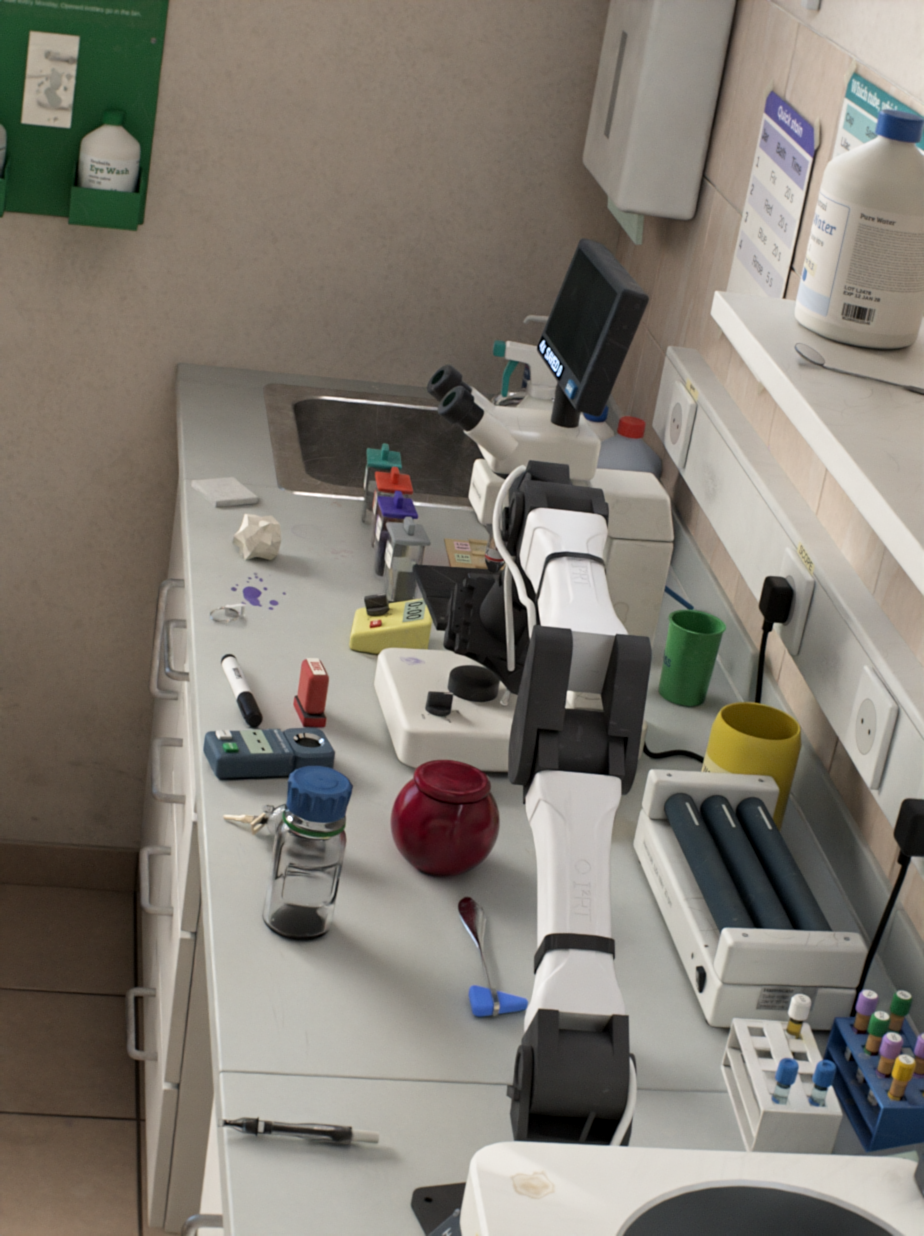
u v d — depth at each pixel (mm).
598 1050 1563
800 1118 1694
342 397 3185
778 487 2367
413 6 3052
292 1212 1568
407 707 2216
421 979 1869
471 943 1932
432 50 3082
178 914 2566
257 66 3056
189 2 3003
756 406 2533
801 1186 1414
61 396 3219
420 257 3210
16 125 3032
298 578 2585
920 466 1533
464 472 3245
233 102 3073
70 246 3126
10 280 3134
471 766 2041
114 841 3549
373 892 1983
